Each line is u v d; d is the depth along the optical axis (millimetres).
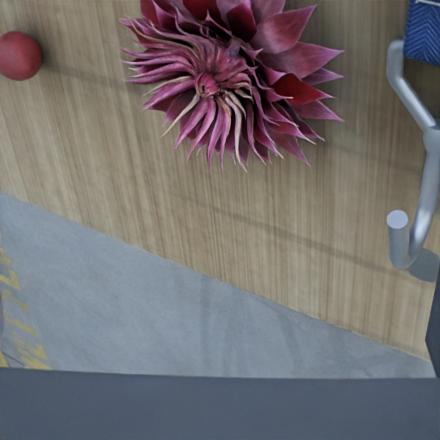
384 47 246
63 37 332
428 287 304
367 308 332
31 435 58
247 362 1973
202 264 380
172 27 260
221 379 67
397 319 326
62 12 322
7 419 60
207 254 373
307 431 60
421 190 263
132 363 2349
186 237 374
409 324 323
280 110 259
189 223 365
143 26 260
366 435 60
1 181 442
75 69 341
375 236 303
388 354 1637
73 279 2219
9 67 325
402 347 335
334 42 256
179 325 2044
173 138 334
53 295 2361
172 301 1987
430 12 219
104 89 339
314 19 255
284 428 61
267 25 247
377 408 63
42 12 329
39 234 2166
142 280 2005
